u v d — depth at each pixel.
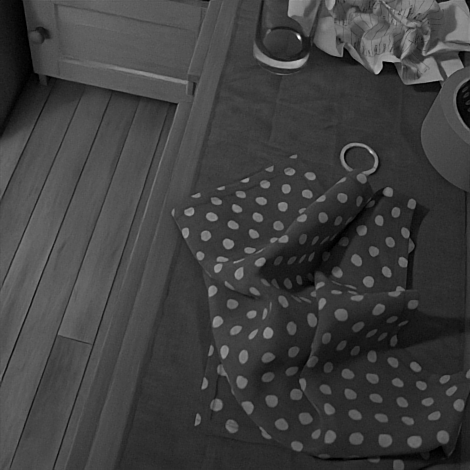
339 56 0.655
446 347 0.491
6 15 1.443
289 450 0.448
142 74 1.481
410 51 0.654
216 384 0.476
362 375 0.466
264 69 0.666
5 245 1.362
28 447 1.119
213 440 0.453
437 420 0.426
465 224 0.556
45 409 1.160
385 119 0.625
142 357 0.492
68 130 1.543
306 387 0.451
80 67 1.514
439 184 0.582
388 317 0.463
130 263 0.572
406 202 0.551
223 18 0.712
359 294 0.486
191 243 0.533
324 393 0.447
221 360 0.477
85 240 1.370
